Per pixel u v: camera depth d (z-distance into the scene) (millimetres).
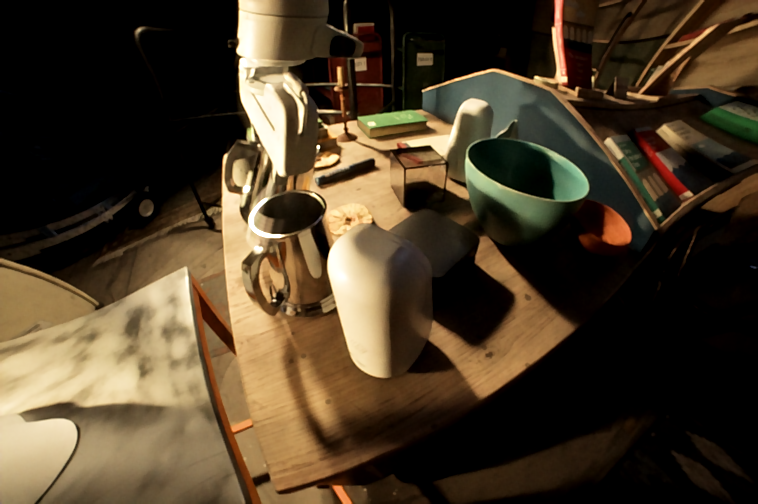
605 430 806
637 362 989
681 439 771
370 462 220
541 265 387
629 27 2003
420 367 288
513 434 873
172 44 2971
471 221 460
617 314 472
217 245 1653
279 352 300
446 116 794
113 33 8069
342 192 529
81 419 215
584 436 807
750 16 1572
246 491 187
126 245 1685
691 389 883
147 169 2720
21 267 845
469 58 3703
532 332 310
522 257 399
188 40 9012
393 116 757
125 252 1631
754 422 826
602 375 982
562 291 351
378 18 4765
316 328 324
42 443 195
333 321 331
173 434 208
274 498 712
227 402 970
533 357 287
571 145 466
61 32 7802
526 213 315
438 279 314
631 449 749
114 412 219
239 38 201
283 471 206
